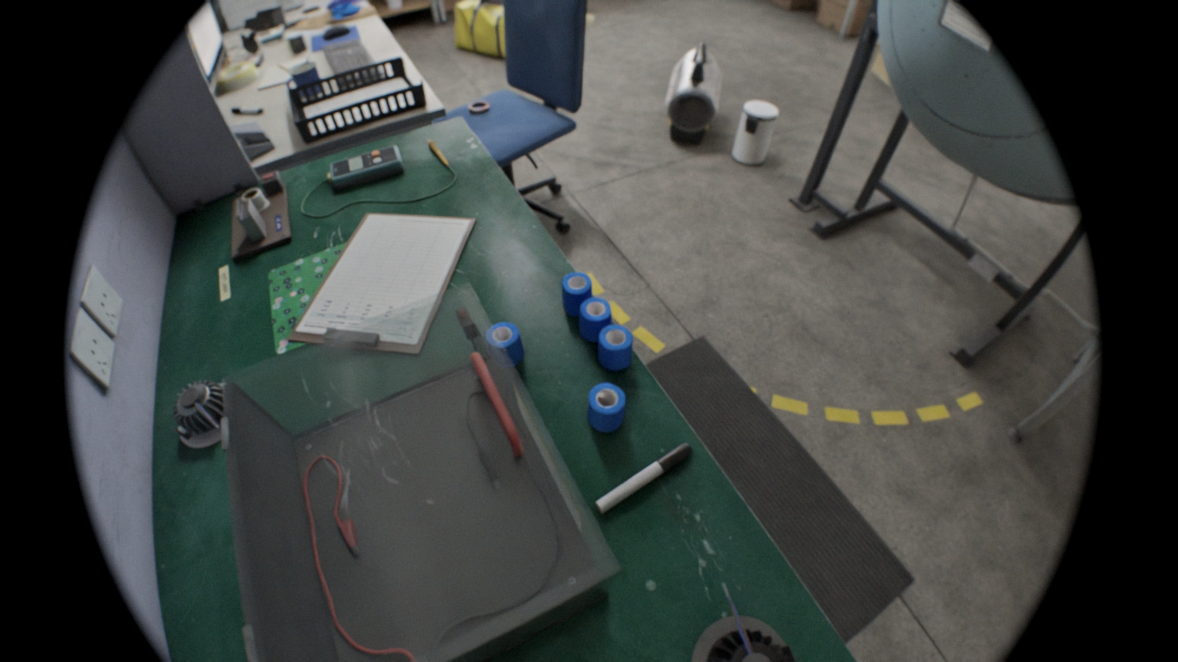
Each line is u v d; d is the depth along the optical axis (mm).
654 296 1766
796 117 2635
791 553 1202
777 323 1680
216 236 856
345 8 1700
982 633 1037
